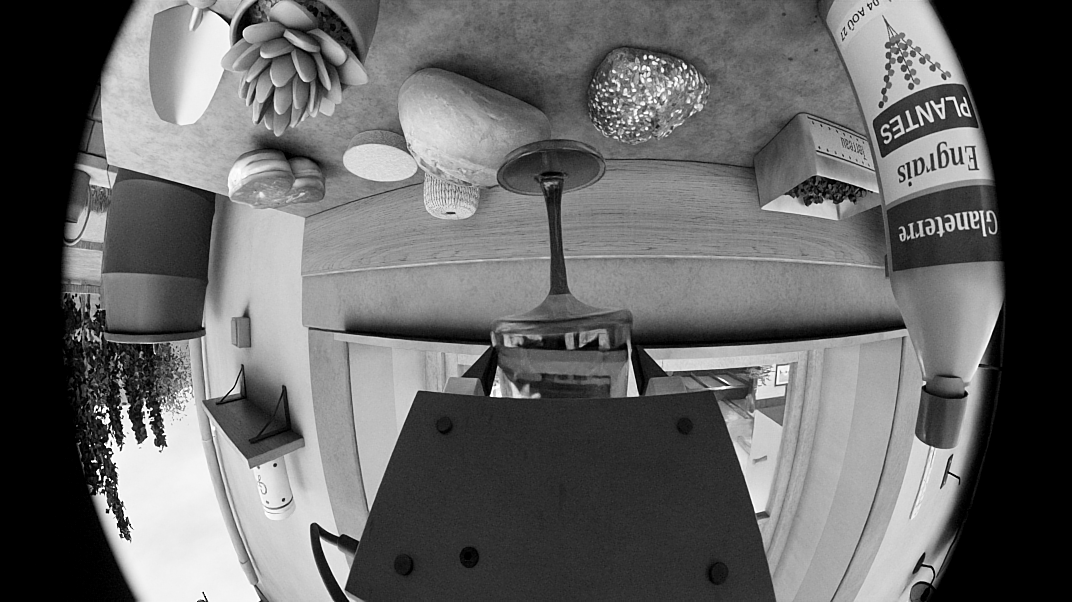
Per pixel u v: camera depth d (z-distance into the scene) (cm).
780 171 22.2
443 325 40.9
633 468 8.1
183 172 16.9
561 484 8.0
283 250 54.4
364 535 6.4
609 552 6.1
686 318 33.4
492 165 21.0
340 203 45.2
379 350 56.3
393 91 20.6
